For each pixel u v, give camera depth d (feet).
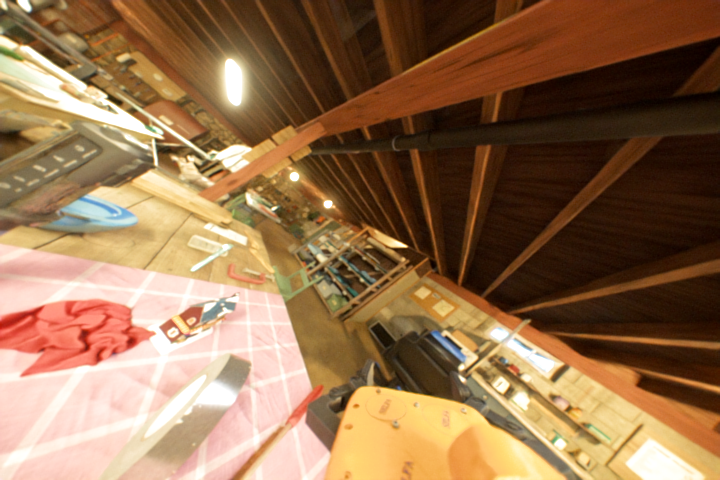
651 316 3.370
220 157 10.128
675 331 2.958
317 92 3.648
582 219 2.670
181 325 0.957
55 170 0.575
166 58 9.929
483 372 6.582
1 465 0.471
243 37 4.071
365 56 2.743
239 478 0.687
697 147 1.503
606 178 1.695
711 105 0.919
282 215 21.525
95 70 5.601
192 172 7.940
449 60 1.421
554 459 0.305
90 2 8.582
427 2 1.822
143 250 1.408
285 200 19.487
